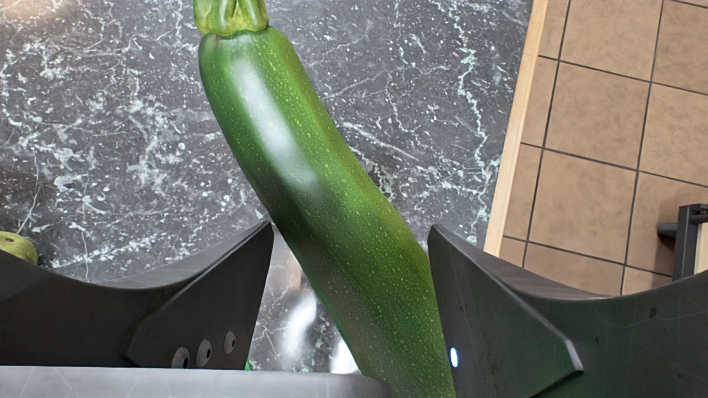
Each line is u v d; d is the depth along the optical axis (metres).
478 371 0.100
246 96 0.116
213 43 0.116
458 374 0.117
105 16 0.433
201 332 0.088
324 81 0.434
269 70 0.116
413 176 0.423
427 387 0.142
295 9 0.444
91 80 0.423
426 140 0.429
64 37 0.428
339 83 0.434
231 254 0.105
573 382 0.061
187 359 0.079
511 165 0.432
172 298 0.075
